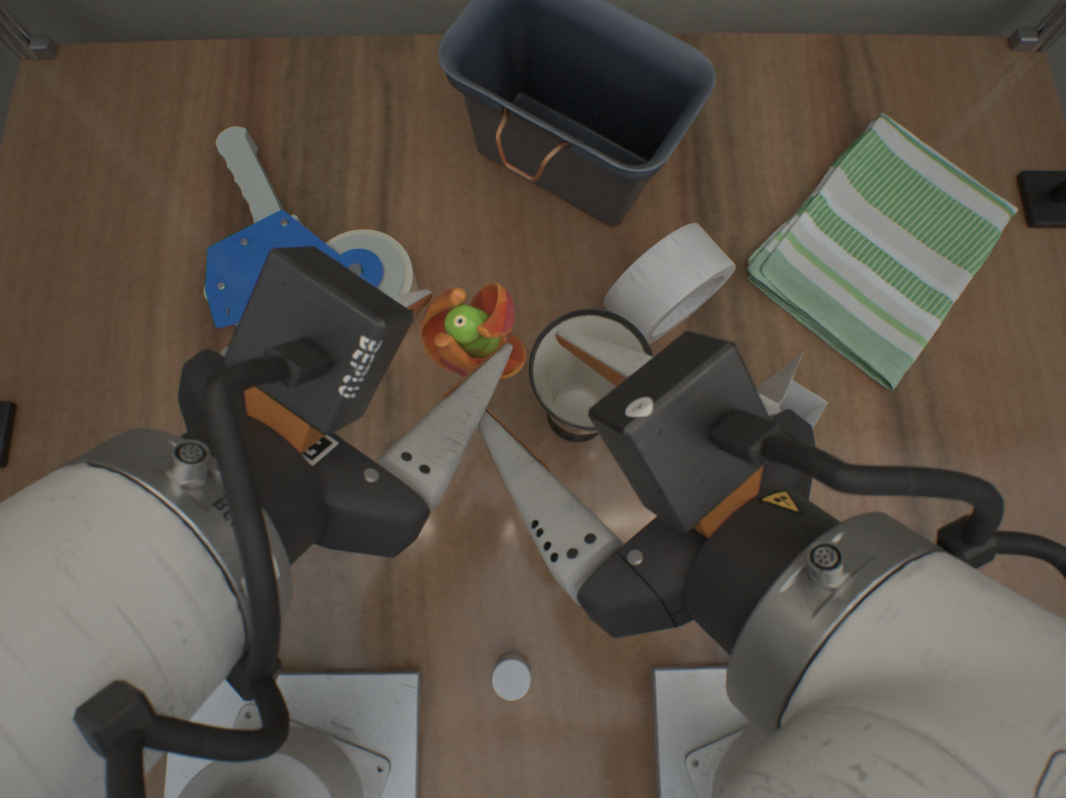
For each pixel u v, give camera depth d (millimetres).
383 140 687
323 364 192
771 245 643
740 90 704
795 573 186
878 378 621
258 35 795
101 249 656
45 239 658
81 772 143
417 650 565
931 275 641
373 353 197
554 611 573
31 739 134
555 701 556
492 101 549
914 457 607
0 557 147
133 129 690
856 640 169
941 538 197
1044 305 645
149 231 661
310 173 677
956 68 713
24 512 162
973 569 183
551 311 641
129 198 670
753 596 200
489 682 559
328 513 232
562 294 645
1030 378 626
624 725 551
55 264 652
